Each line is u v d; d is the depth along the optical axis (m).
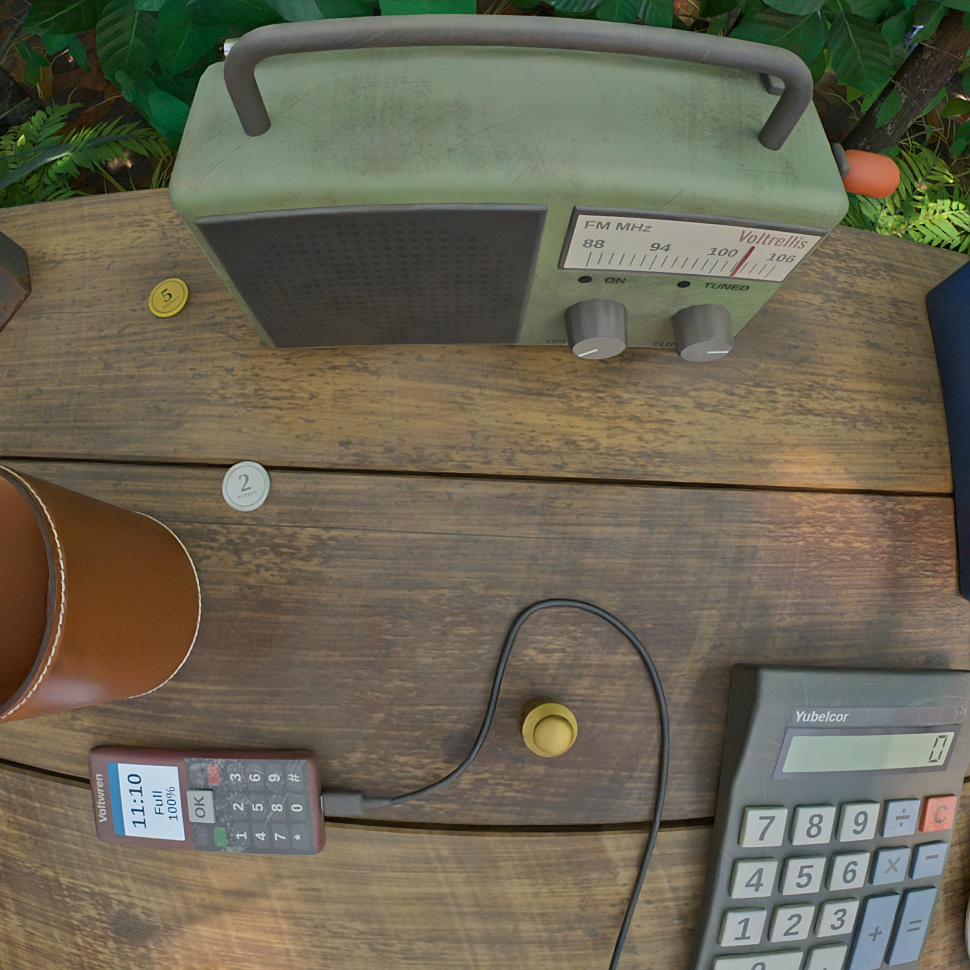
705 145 0.175
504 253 0.204
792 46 0.608
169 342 0.289
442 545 0.272
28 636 0.229
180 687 0.253
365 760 0.250
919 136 1.344
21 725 0.243
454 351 0.293
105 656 0.183
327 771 0.248
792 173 0.174
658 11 0.703
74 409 0.279
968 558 0.269
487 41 0.140
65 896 0.225
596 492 0.280
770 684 0.233
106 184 1.201
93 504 0.202
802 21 0.576
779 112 0.161
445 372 0.290
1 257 0.267
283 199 0.172
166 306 0.291
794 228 0.184
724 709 0.260
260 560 0.268
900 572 0.277
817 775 0.234
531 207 0.180
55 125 1.048
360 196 0.174
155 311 0.290
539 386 0.290
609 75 0.180
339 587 0.266
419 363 0.291
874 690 0.233
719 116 0.178
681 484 0.291
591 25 0.137
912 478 0.288
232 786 0.231
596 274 0.222
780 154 0.176
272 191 0.169
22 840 0.230
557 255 0.210
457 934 0.233
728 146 0.175
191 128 0.171
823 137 0.180
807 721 0.231
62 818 0.235
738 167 0.173
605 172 0.171
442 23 0.135
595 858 0.243
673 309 0.248
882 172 0.188
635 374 0.294
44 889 0.225
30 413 0.278
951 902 0.237
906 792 0.235
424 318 0.251
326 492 0.275
